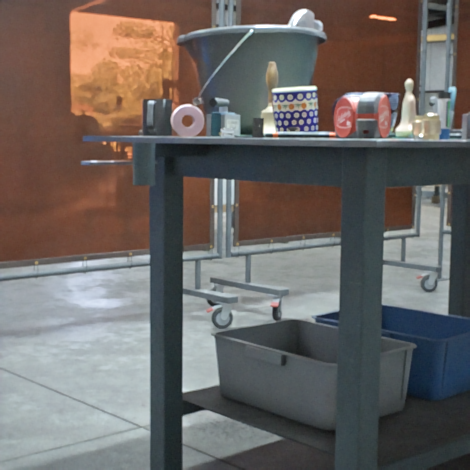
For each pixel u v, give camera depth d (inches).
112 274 220.86
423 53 203.15
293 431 78.71
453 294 118.51
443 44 1226.14
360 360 67.46
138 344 147.53
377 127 60.90
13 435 102.33
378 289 67.97
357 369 67.69
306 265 239.90
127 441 100.82
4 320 165.16
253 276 220.18
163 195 83.95
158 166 84.17
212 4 161.48
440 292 200.25
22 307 177.70
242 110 83.36
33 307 177.83
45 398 116.81
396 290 202.27
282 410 82.40
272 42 81.86
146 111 81.45
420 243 292.34
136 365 134.09
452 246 118.10
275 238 177.56
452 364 88.72
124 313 172.93
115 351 142.58
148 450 98.02
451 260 118.37
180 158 83.23
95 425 106.22
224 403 86.71
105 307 178.70
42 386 122.34
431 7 1171.51
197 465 93.74
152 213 85.39
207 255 166.03
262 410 84.63
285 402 81.93
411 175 70.85
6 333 154.46
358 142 60.40
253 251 173.49
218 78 83.63
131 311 174.97
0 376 127.11
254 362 84.31
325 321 96.14
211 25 161.95
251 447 99.36
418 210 207.30
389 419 82.35
